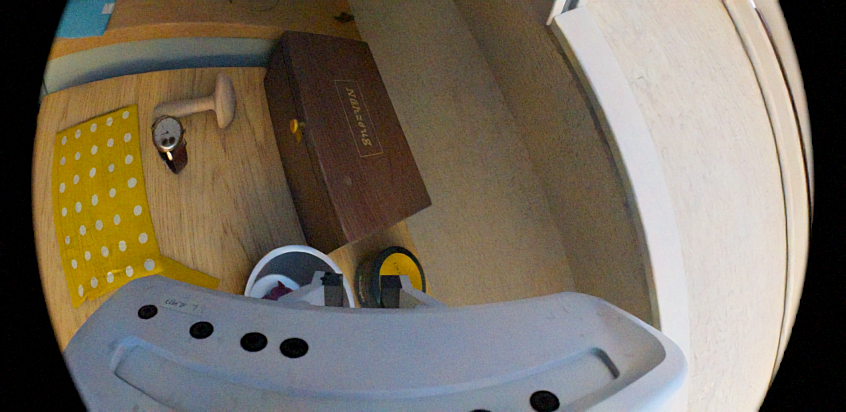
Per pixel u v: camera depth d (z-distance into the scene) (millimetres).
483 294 414
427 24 406
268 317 68
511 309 91
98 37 116
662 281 112
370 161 323
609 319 76
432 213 457
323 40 333
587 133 156
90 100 130
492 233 390
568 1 123
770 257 85
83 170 117
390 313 84
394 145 364
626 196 135
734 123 109
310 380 50
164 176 211
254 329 61
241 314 65
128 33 158
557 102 185
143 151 194
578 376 57
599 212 177
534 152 310
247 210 284
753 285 93
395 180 342
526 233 356
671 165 127
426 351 67
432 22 400
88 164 125
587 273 247
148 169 196
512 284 379
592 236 206
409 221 494
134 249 160
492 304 95
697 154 121
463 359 65
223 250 246
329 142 288
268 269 249
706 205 117
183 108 229
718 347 101
